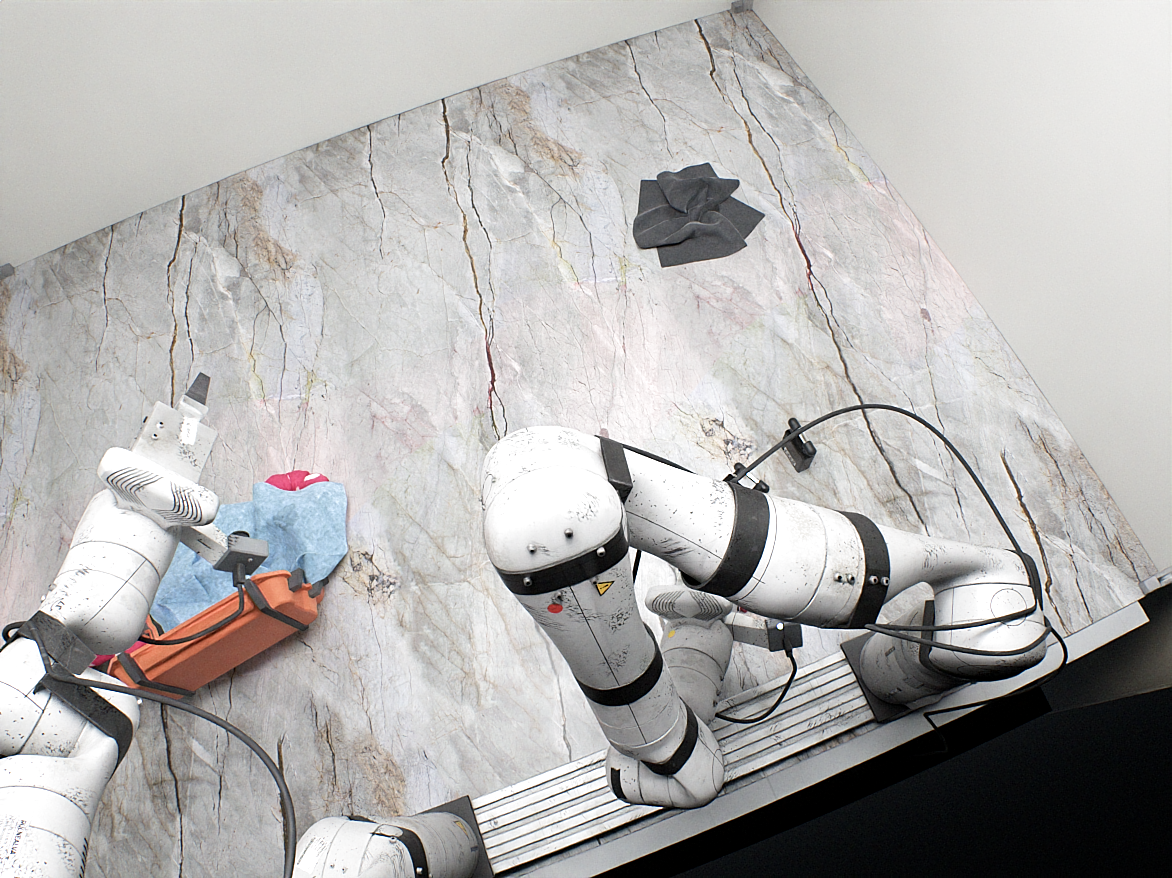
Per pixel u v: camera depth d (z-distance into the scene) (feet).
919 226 4.000
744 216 4.106
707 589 1.812
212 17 3.690
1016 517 3.311
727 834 4.953
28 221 4.248
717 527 1.775
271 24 3.855
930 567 1.970
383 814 3.027
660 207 4.138
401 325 4.001
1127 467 3.140
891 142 3.972
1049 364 3.419
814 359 3.718
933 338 3.714
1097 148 2.673
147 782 3.139
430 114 4.648
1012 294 3.497
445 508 3.557
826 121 4.362
